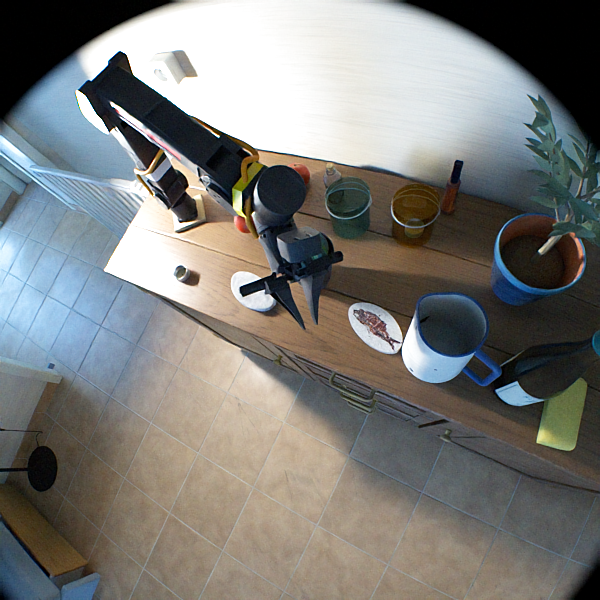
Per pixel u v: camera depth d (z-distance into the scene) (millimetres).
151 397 1739
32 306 2197
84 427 1816
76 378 1917
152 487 1616
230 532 1462
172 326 1810
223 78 647
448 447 1310
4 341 2207
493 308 585
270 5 439
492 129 496
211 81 668
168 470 1614
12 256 2434
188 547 1495
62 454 1818
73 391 1900
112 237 2120
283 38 501
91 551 1626
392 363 612
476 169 594
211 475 1549
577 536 1090
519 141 489
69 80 812
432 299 472
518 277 506
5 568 1255
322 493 1399
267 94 647
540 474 864
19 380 1707
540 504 1164
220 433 1587
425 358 487
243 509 1472
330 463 1420
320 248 400
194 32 544
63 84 840
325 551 1339
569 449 482
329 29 453
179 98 762
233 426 1578
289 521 1407
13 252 2444
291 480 1446
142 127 404
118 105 390
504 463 1039
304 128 702
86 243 2184
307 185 758
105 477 1703
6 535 1397
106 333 1931
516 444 524
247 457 1524
